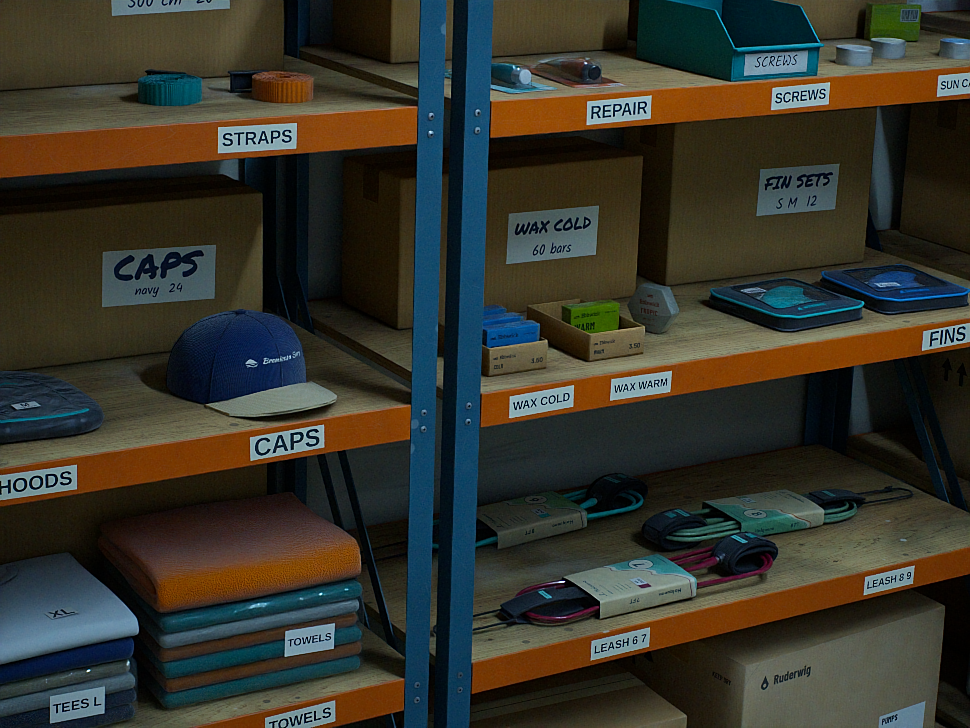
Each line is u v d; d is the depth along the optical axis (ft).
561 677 10.336
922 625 10.798
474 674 9.037
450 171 8.393
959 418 11.460
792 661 10.261
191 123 7.623
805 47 9.101
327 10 9.661
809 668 10.351
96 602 8.415
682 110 8.794
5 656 7.989
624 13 9.749
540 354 8.998
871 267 10.598
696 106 8.827
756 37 9.543
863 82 9.284
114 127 7.508
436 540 10.381
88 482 7.801
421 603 8.784
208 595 8.418
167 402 8.419
